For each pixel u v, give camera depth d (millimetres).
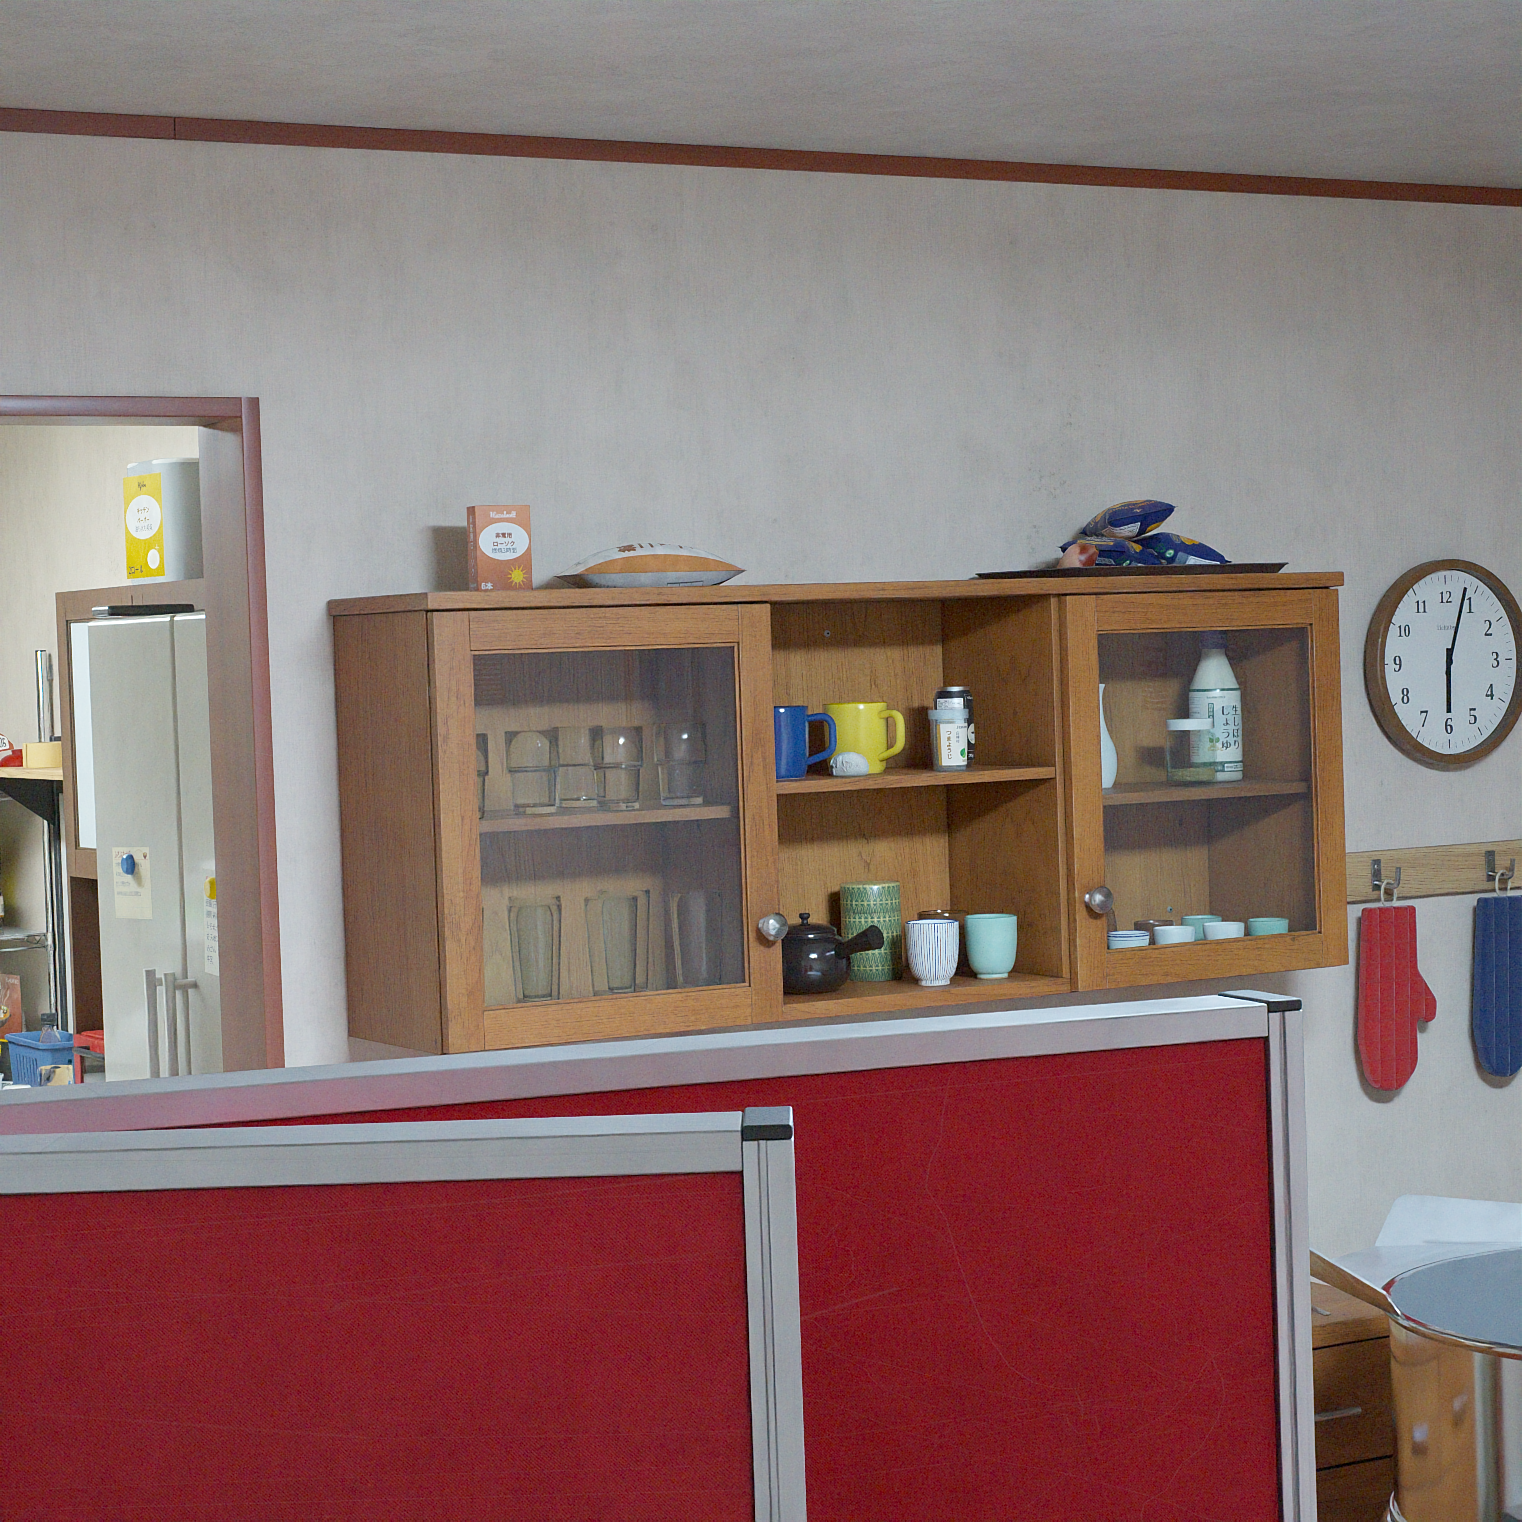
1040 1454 1089
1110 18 3534
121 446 6770
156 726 4605
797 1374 865
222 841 4117
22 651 7363
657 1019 3984
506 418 4192
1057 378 4616
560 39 3548
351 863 4056
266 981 4026
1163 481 4710
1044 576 4389
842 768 4210
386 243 4107
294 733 4053
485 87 3830
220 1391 869
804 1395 1059
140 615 4804
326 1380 869
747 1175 864
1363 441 4893
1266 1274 1118
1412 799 4948
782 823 4389
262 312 4026
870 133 4271
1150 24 3577
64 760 6151
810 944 4194
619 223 4270
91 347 3919
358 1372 869
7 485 7399
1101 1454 1097
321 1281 868
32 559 7276
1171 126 4298
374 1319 868
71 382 3908
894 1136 1069
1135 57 3777
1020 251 4583
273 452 4036
